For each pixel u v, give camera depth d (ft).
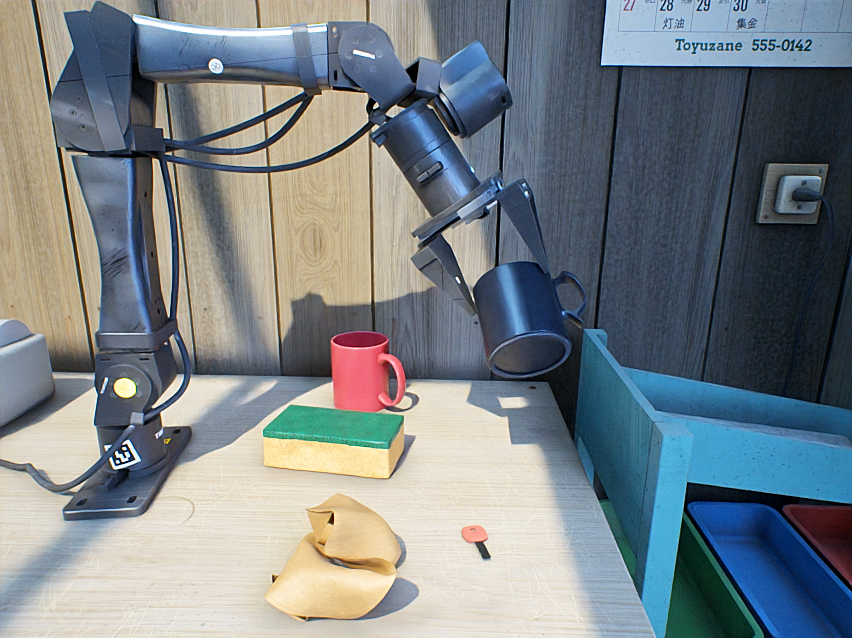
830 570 2.672
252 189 3.005
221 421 2.701
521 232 1.995
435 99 1.970
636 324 3.166
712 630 2.569
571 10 2.750
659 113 2.867
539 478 2.274
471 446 2.510
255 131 2.926
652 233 3.029
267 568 1.767
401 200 3.004
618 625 1.579
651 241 3.040
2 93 2.895
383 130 1.981
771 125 2.879
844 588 2.564
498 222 3.058
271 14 2.777
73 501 2.024
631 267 3.079
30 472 2.181
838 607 2.576
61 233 3.082
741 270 3.078
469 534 1.923
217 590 1.678
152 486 2.117
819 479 2.304
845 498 2.325
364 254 3.089
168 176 2.094
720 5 2.717
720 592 2.604
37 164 2.986
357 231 3.055
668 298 3.124
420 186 2.019
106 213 1.913
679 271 3.082
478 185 2.039
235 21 2.789
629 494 2.229
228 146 2.947
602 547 1.886
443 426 2.687
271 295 3.161
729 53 2.772
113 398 2.069
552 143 2.915
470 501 2.118
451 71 1.934
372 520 1.693
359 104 2.881
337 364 2.763
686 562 2.950
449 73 1.935
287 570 1.543
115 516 1.990
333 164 2.962
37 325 3.223
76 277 3.146
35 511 2.027
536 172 2.955
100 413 2.079
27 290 3.169
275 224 3.051
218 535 1.913
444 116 1.982
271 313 3.189
